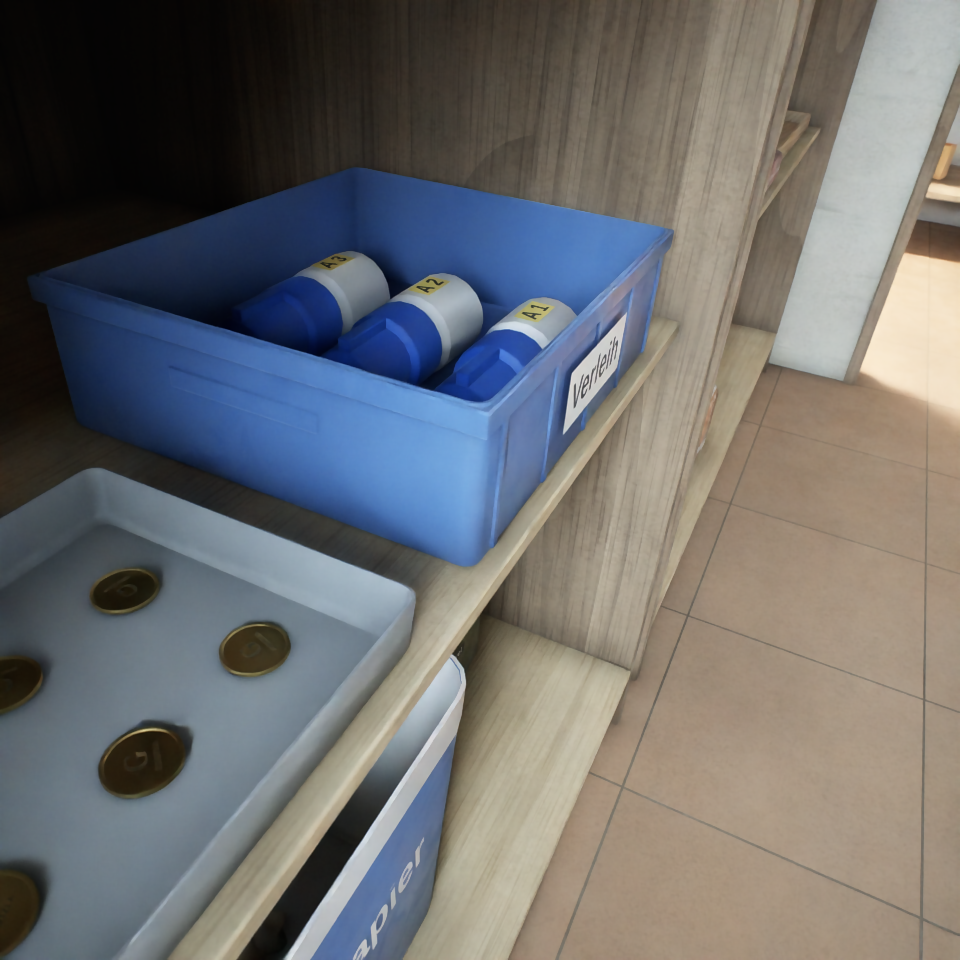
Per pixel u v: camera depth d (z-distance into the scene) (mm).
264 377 368
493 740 776
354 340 444
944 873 795
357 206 644
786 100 603
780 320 1658
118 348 404
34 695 296
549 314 494
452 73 627
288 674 312
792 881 777
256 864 252
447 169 669
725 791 856
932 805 859
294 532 390
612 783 855
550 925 727
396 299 505
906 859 805
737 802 846
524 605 887
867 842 818
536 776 746
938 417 1611
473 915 637
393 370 462
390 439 353
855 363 1682
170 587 348
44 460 425
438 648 333
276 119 717
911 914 758
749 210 591
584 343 429
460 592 362
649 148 590
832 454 1461
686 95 562
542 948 710
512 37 594
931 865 801
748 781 868
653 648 1024
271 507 405
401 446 352
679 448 704
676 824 820
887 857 805
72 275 423
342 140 698
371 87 662
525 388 352
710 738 913
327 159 714
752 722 936
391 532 383
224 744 284
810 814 840
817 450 1469
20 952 223
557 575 843
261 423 385
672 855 791
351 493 381
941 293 2237
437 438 341
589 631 863
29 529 350
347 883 400
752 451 1450
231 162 762
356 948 464
